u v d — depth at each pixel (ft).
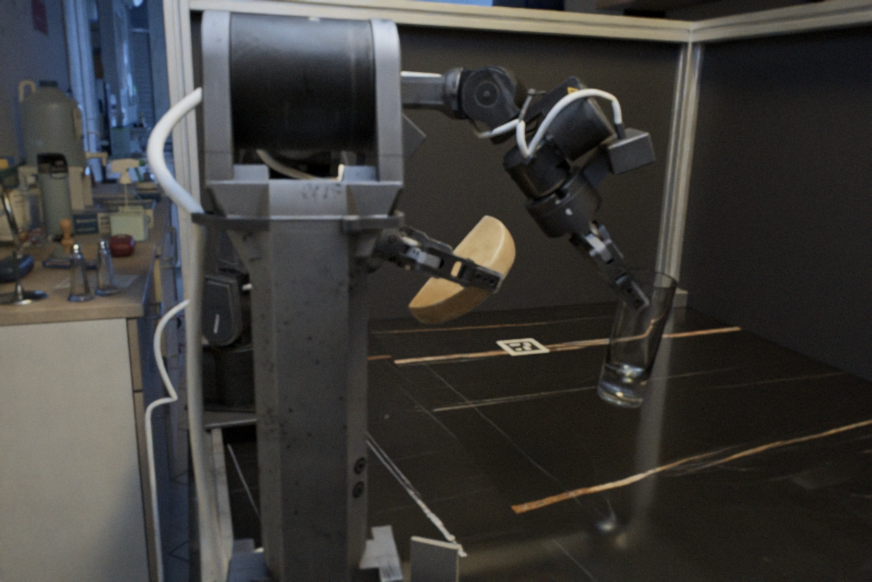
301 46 0.987
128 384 4.828
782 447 3.174
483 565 2.301
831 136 4.124
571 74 4.926
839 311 4.144
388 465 2.922
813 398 3.734
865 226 3.951
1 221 6.532
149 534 5.142
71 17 15.279
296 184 0.936
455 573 2.087
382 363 4.073
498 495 2.719
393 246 2.145
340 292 0.961
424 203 4.805
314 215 0.930
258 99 0.983
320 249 0.938
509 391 3.719
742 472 2.943
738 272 4.895
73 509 4.915
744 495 2.766
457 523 2.529
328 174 1.999
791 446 3.186
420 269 2.091
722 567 2.323
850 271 4.058
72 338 4.640
